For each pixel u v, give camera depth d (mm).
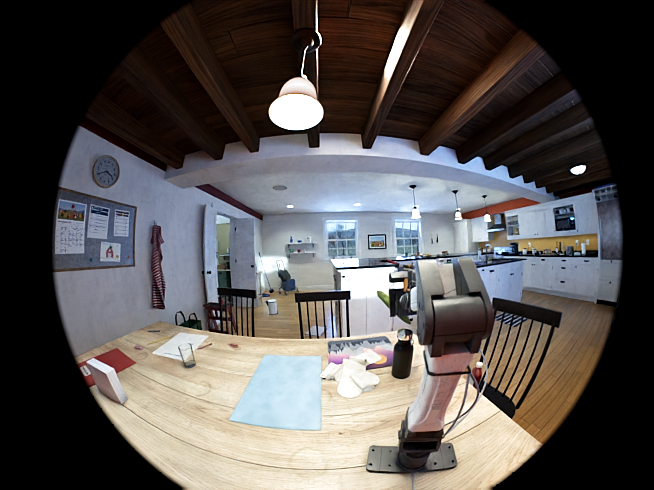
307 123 526
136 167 961
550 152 971
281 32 478
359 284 2038
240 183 2666
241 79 756
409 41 444
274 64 701
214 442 195
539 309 426
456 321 158
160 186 1374
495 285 2212
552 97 353
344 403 406
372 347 746
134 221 1032
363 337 862
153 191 1272
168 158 1178
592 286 994
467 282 187
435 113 1148
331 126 1458
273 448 227
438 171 1840
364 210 5417
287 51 619
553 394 385
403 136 1583
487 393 502
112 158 624
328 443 259
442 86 828
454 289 226
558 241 2116
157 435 128
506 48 300
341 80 901
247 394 406
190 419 233
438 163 1657
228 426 261
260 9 306
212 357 575
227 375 483
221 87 674
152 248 1311
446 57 571
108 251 719
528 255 2723
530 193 1973
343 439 271
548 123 650
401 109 1174
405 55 536
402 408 357
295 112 516
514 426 148
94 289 534
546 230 2315
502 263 2200
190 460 116
